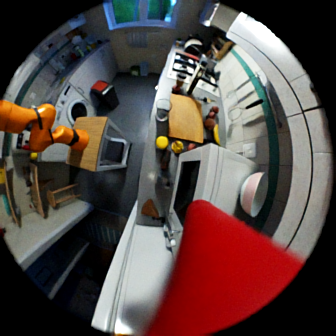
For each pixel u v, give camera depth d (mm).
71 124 670
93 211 1227
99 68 597
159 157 428
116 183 1273
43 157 350
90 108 925
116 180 1271
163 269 174
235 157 183
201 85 431
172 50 388
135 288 84
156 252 258
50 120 138
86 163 462
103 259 1266
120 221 1303
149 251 258
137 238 325
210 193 178
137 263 186
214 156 175
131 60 849
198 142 433
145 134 1294
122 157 1126
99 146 477
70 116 587
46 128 131
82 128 441
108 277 93
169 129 406
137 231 376
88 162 464
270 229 99
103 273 1140
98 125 460
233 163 182
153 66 1045
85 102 718
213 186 180
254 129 249
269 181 170
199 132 426
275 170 146
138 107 1253
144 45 516
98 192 1235
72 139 317
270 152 172
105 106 1168
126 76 1161
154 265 189
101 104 1152
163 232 403
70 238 893
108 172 1248
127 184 1296
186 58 381
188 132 418
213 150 174
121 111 1220
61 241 647
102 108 1163
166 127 425
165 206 444
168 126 406
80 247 913
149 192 430
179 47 391
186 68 392
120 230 1308
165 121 423
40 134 109
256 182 127
